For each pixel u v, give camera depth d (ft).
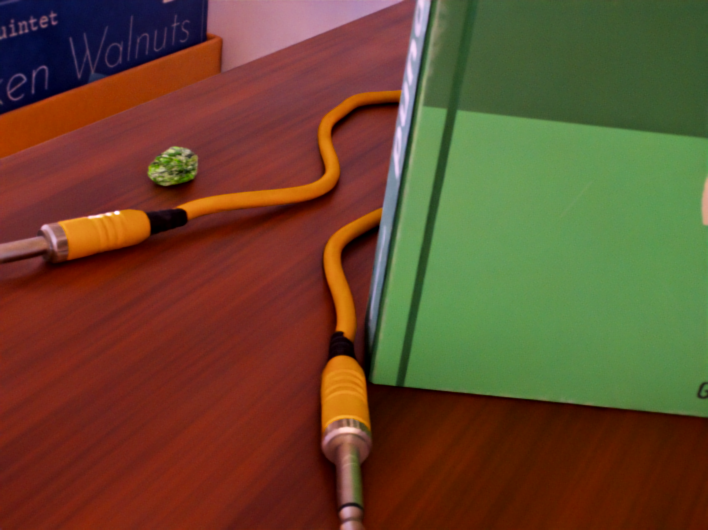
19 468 0.794
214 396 0.901
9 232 1.105
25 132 2.093
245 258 1.120
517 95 0.791
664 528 0.827
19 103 2.077
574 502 0.840
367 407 0.876
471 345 0.919
